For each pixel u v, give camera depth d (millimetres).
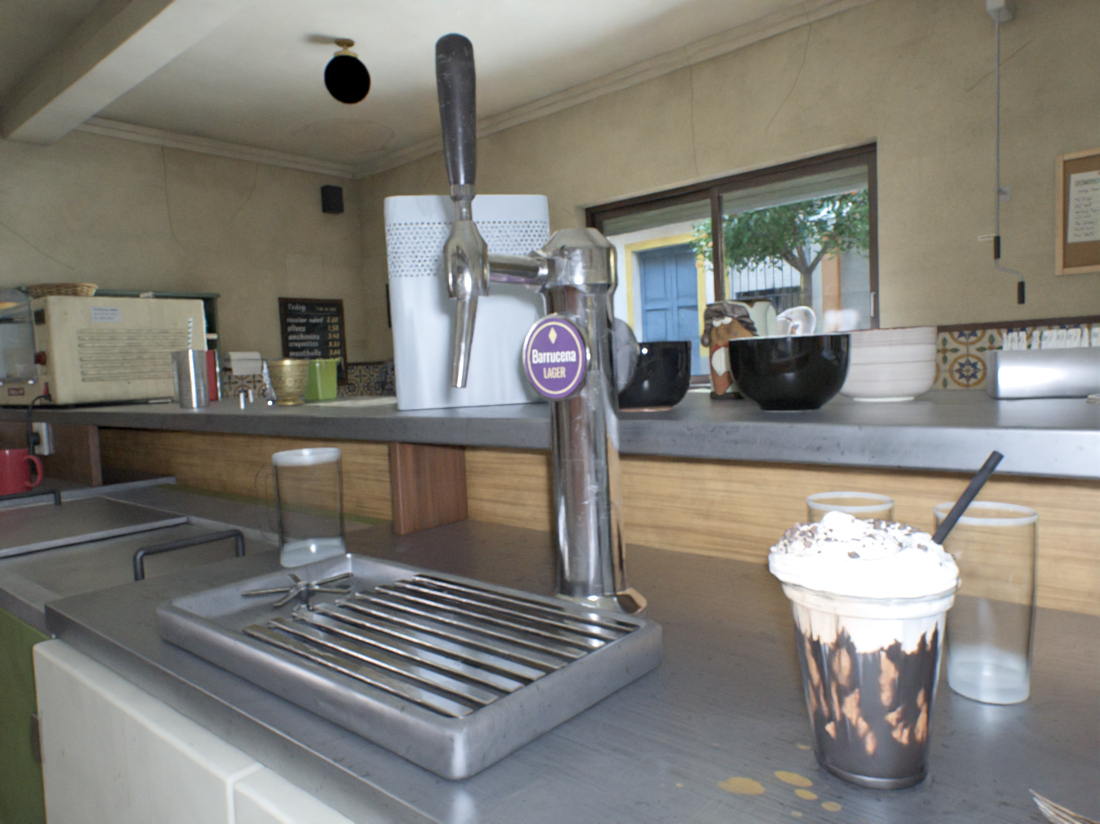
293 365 1505
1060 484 678
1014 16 3448
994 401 767
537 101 5283
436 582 743
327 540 1104
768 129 4258
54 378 1967
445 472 1170
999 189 3394
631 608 703
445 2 3822
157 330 2141
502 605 660
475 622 620
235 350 6029
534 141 5409
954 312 3711
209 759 563
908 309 3847
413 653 560
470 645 580
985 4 3533
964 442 561
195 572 961
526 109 5356
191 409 1578
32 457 1773
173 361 2086
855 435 613
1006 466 545
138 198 5501
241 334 6064
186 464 1896
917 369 819
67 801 791
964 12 3590
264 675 583
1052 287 3444
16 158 4966
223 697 582
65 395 1979
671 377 850
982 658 586
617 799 421
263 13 3857
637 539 990
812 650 426
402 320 1121
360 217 6858
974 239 3631
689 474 929
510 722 469
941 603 400
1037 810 397
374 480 1370
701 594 770
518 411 982
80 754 751
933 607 397
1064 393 755
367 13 3902
